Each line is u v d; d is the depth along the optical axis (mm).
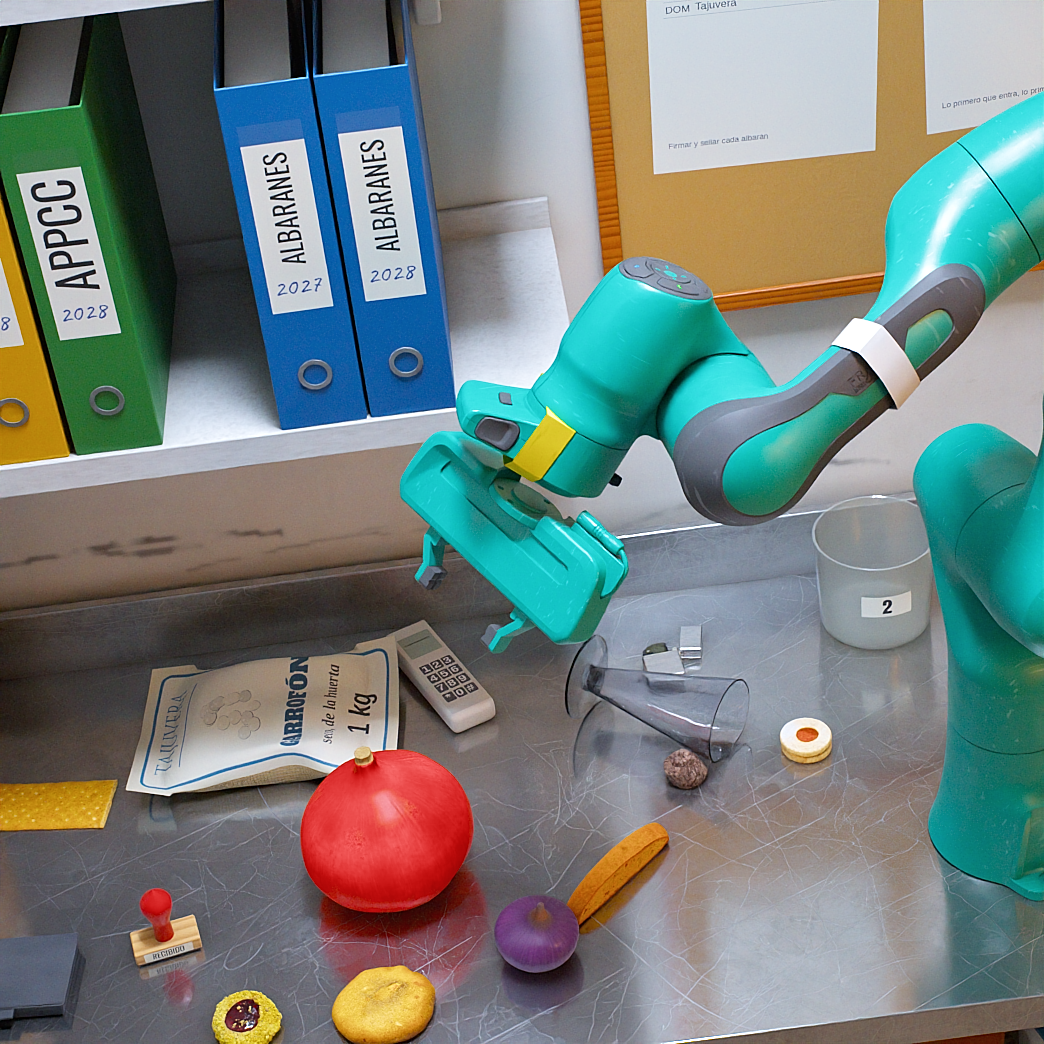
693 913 2062
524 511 1742
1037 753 1983
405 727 2301
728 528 2389
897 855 2094
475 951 2051
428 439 1790
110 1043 2009
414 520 2391
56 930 2125
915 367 1662
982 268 1669
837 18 2083
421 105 2074
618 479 1759
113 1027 2023
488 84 2106
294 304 1883
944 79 2128
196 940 2077
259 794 2244
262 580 2386
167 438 1963
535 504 1760
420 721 2306
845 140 2156
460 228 2182
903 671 2294
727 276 2234
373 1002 1997
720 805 2168
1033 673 1938
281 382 1926
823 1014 1955
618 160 2149
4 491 1965
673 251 2212
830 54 2103
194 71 2075
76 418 1932
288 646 2423
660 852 2126
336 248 1857
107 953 2095
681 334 1677
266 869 2160
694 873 2101
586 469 1711
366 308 1892
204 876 2161
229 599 2388
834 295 2251
